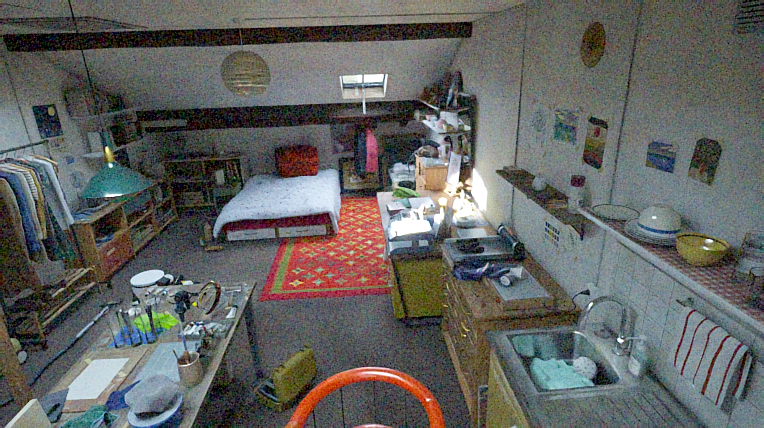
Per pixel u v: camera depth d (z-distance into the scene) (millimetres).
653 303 1643
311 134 6811
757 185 1195
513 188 3076
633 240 1438
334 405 2676
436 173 4637
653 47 1576
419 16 3278
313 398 1843
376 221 5755
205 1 2199
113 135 4986
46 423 1263
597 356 1796
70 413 1747
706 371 1320
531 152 2734
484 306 2251
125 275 4476
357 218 5889
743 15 1198
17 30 3309
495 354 1846
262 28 3767
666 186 1549
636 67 1677
